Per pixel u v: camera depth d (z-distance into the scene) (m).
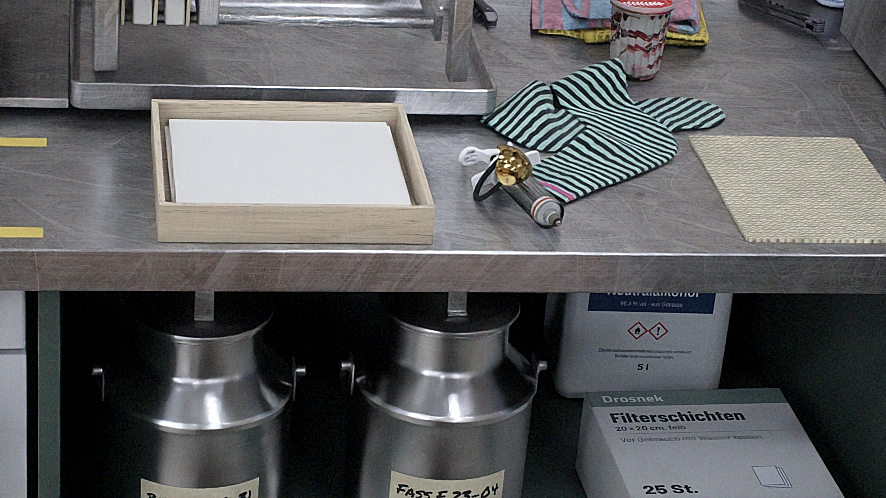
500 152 1.966
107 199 1.942
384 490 2.192
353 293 2.694
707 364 2.518
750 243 1.964
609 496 2.266
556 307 2.527
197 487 2.121
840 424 2.352
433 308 2.147
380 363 2.179
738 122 2.205
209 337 2.076
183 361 2.095
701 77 2.304
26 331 1.957
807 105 2.259
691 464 2.249
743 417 2.340
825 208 2.034
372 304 2.699
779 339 2.558
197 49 2.224
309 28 2.298
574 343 2.491
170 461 2.110
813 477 2.245
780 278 1.962
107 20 2.054
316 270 1.894
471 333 2.125
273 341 2.599
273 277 1.892
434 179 2.031
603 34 2.360
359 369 2.195
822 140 2.173
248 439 2.118
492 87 2.138
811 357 2.446
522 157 1.973
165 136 2.042
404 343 2.155
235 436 2.108
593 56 2.332
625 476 2.219
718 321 2.495
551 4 2.418
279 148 2.017
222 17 2.132
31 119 2.079
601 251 1.927
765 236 1.971
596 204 2.011
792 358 2.511
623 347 2.498
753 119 2.215
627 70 2.270
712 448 2.280
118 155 2.024
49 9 2.275
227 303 2.121
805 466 2.263
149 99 2.079
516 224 1.961
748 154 2.129
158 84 2.074
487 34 2.364
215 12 2.087
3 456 1.987
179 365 2.098
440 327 2.125
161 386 2.105
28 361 2.049
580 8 2.369
